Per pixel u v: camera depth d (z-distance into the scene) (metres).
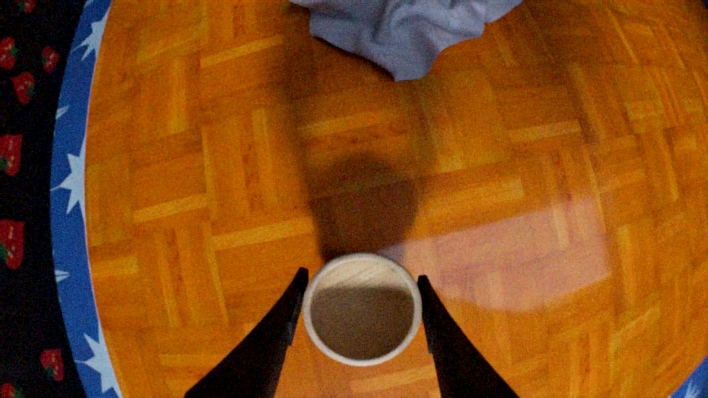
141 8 0.246
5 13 0.120
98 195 0.217
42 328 0.171
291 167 0.212
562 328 0.187
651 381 0.168
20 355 0.129
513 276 0.195
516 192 0.203
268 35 0.229
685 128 0.203
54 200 0.222
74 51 0.249
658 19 0.224
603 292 0.188
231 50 0.229
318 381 0.191
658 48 0.218
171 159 0.218
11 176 0.167
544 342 0.187
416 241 0.202
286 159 0.213
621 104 0.209
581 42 0.219
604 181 0.201
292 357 0.194
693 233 0.187
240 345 0.104
